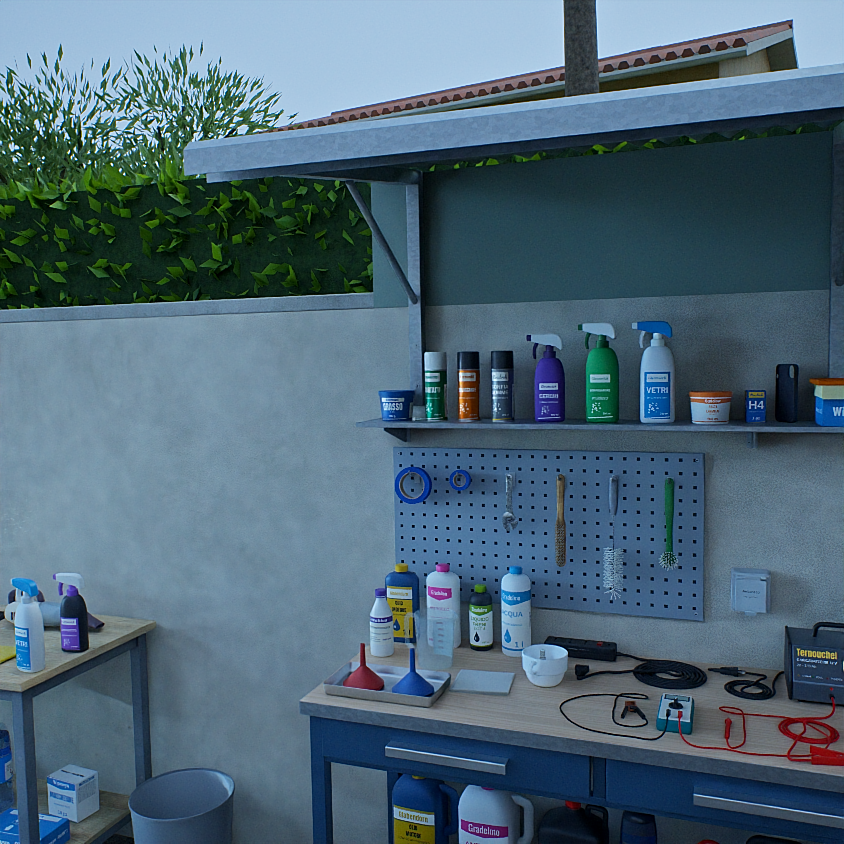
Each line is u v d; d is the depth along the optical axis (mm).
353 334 2642
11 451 3158
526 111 1459
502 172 2438
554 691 2168
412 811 2511
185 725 2986
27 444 3129
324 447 2709
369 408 2644
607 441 2399
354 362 2649
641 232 2320
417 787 2512
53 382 3064
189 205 3365
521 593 2398
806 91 1310
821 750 1798
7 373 3134
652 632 2400
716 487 2308
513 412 2381
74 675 2644
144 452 2952
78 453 3051
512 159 2897
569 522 2439
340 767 2785
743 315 2250
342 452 2689
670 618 2364
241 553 2849
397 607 2549
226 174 1758
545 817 2415
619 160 2324
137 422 2951
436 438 2576
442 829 2517
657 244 2308
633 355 2355
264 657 2851
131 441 2967
